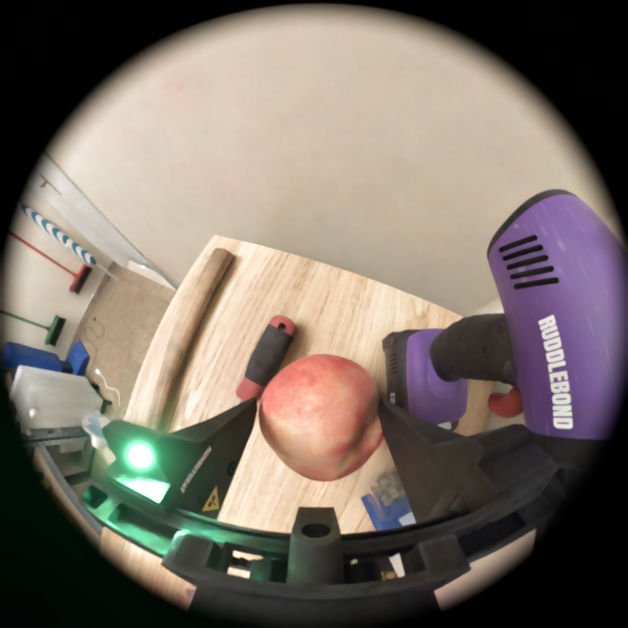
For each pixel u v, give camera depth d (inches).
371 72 3.17
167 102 4.66
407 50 2.20
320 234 12.00
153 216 15.46
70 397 23.27
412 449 2.79
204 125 6.10
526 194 4.16
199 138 6.86
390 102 3.95
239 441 3.44
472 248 7.99
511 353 2.80
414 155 5.49
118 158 8.08
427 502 2.04
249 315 9.63
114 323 44.55
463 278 10.12
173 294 48.00
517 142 2.95
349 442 3.53
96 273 44.53
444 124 3.87
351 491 6.79
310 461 3.47
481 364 3.74
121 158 8.11
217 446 2.71
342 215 9.96
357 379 4.27
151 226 17.67
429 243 9.20
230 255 10.16
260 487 6.79
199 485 2.05
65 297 34.10
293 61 3.26
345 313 9.72
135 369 40.19
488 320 3.71
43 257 23.69
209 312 9.66
